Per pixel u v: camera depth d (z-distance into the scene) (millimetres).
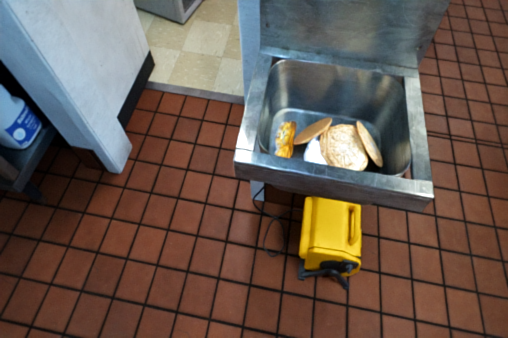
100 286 1275
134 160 1572
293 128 720
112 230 1391
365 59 711
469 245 1396
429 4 592
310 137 684
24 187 1304
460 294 1291
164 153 1595
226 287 1284
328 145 688
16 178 1263
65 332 1193
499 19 2199
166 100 1767
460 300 1280
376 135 784
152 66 1869
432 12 603
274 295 1273
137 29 1662
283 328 1215
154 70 1880
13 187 1250
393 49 679
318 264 1192
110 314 1226
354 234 1090
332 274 1162
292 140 725
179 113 1725
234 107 1753
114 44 1480
